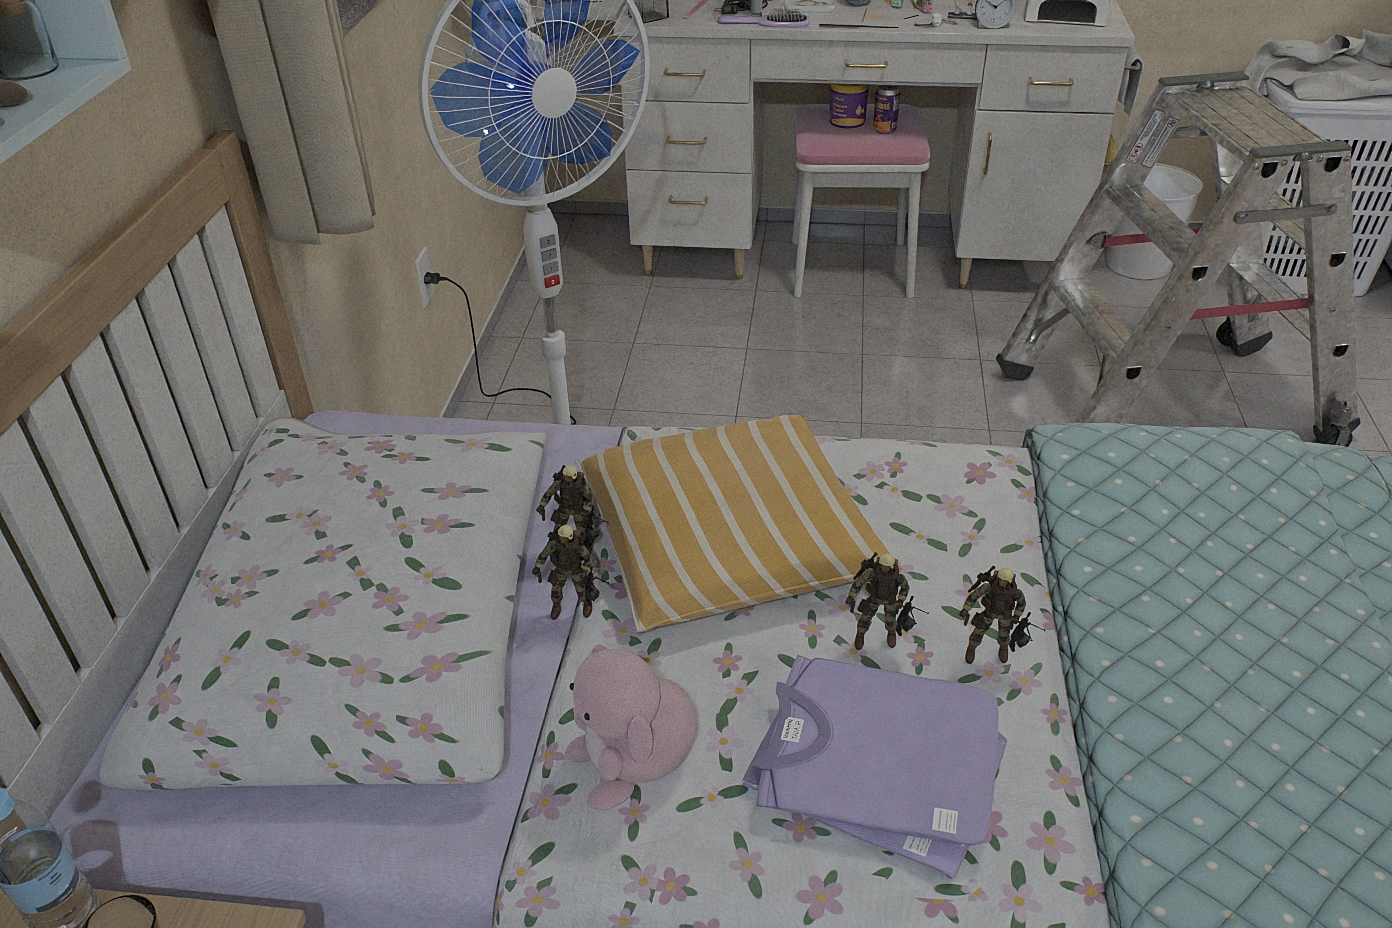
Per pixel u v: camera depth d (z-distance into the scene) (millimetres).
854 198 3699
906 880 1296
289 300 2046
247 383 1875
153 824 1370
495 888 1303
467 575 1545
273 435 1821
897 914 1263
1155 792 1348
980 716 1428
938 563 1703
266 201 1846
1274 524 1693
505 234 3371
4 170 1327
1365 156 3065
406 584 1524
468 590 1526
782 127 3581
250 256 1827
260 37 1673
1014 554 1715
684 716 1372
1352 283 2519
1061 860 1310
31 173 1372
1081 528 1708
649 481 1696
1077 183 3117
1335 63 3135
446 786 1415
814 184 3194
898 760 1388
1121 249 3414
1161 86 2601
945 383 3040
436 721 1377
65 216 1437
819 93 3501
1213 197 3561
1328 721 1419
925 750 1399
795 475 1702
